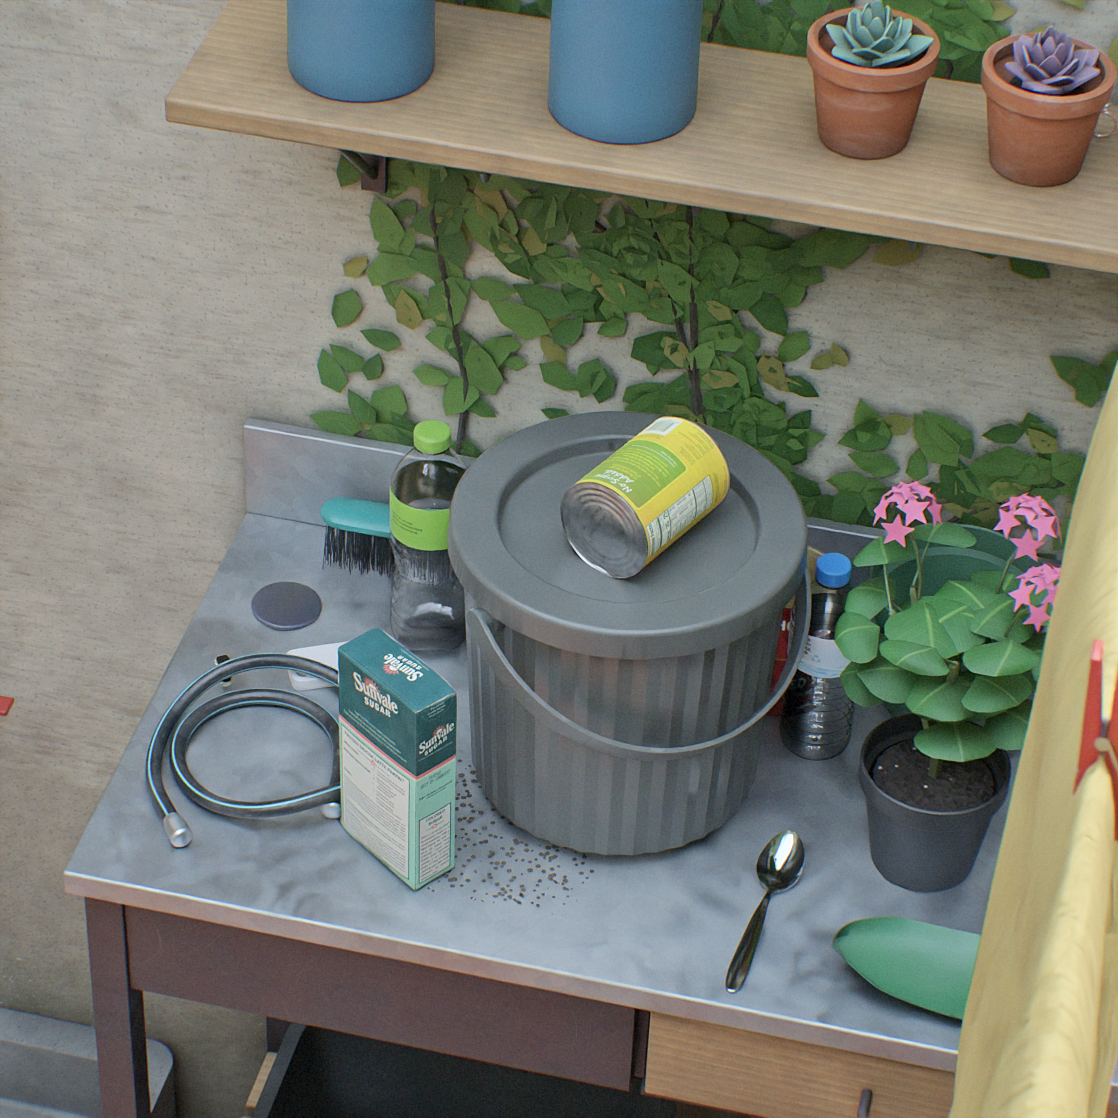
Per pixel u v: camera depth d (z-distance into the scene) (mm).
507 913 2355
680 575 2292
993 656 2204
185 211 2554
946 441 2506
